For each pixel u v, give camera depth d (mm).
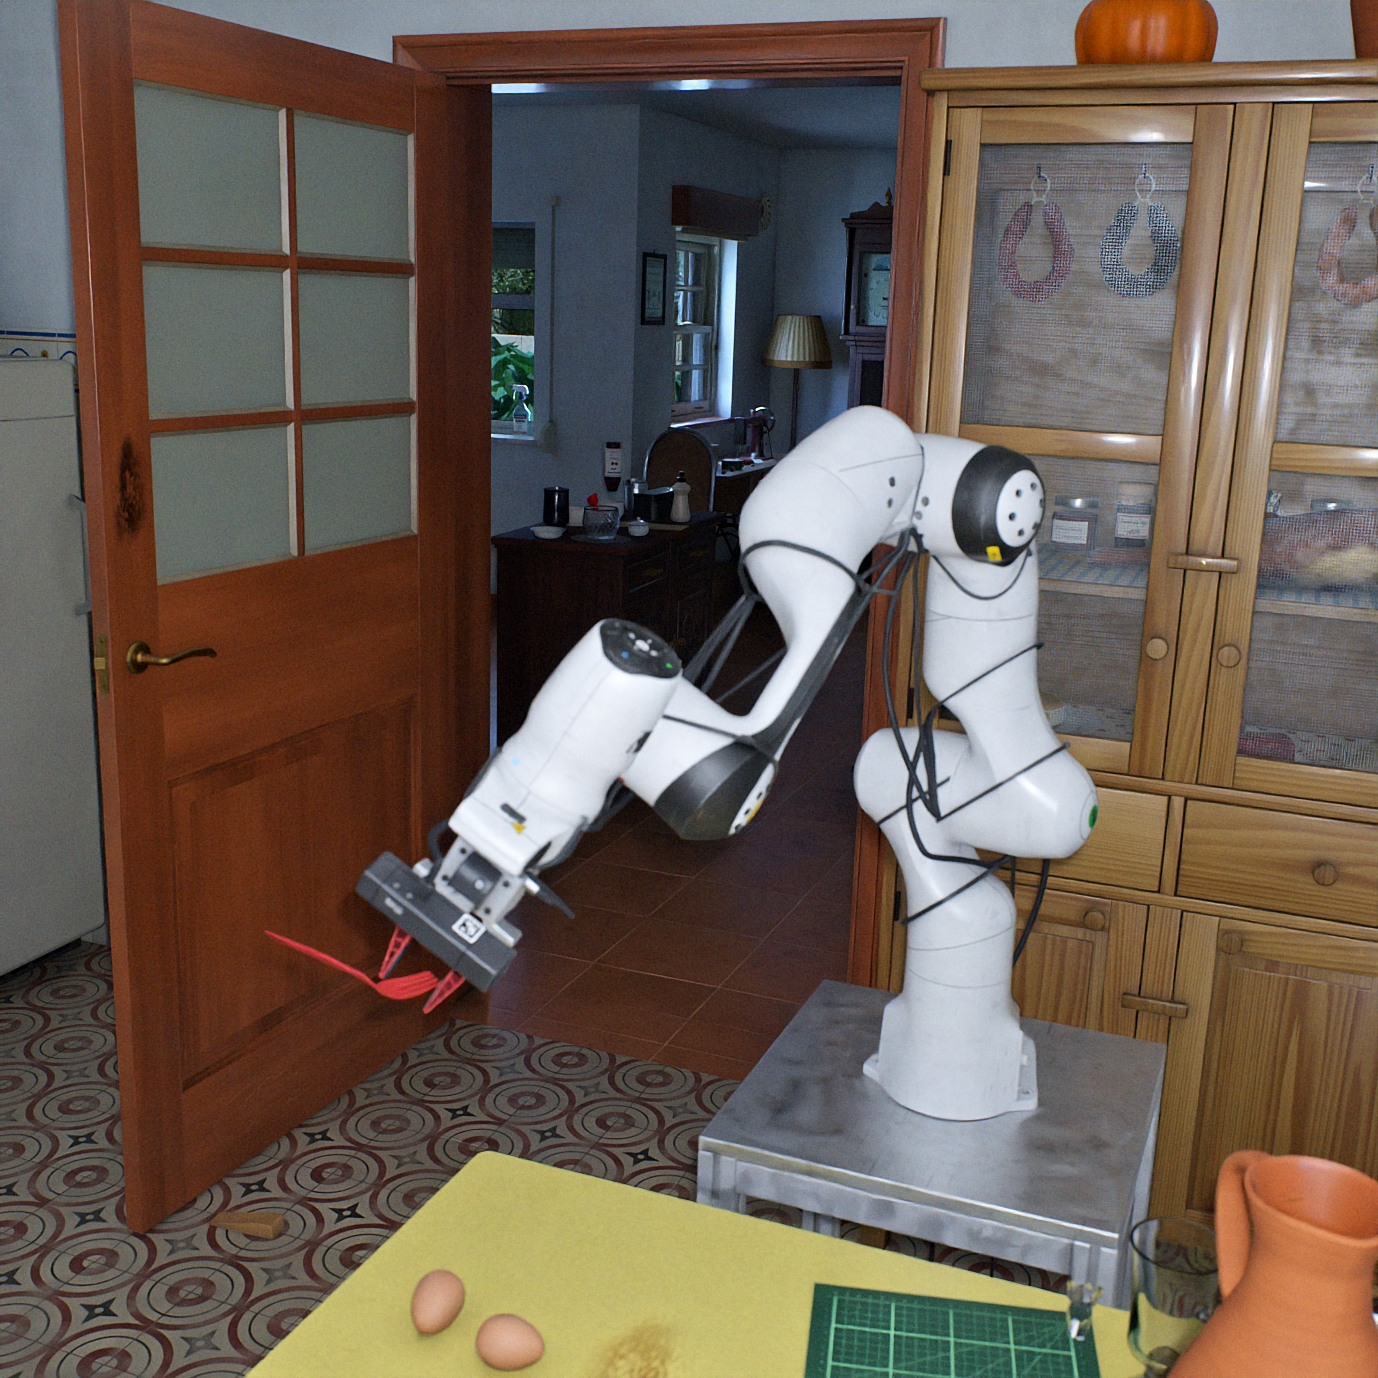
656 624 5371
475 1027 3558
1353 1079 2390
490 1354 1257
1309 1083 2417
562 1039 3514
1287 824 2345
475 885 1187
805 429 9668
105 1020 3531
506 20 3038
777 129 8366
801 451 1349
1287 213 2176
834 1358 1298
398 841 3298
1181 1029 2470
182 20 2451
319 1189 2895
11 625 3440
